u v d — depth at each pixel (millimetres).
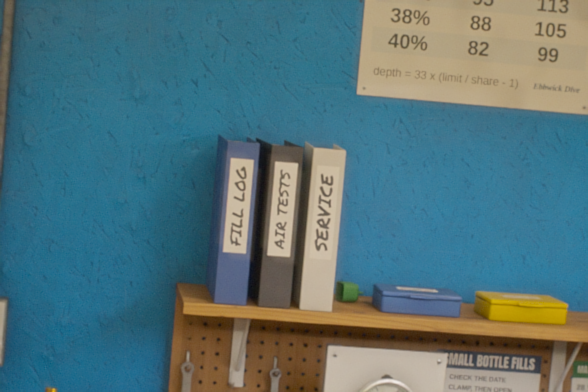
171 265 2980
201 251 2984
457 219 3033
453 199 3028
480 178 3031
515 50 3014
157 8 2936
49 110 2931
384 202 3014
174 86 2952
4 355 2945
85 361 2978
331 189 2769
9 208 2938
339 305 2875
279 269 2773
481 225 3039
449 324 2806
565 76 3028
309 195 2774
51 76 2926
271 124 2978
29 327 2961
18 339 2961
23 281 2953
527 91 3023
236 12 2953
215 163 2973
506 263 3050
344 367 2828
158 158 2960
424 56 2995
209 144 2969
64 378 2977
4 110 2898
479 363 3033
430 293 2853
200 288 2931
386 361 2836
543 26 3015
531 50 3017
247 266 2766
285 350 2990
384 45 2985
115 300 2975
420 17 2988
